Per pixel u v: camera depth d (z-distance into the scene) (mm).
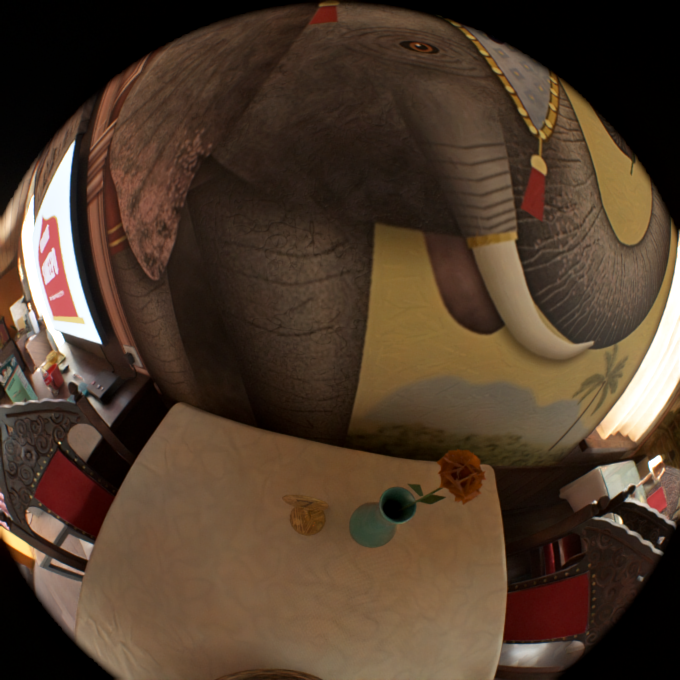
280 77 77
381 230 235
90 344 566
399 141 148
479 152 125
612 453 401
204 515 270
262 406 517
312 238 257
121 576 117
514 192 144
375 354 363
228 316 363
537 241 174
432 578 221
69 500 145
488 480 351
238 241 269
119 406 442
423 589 208
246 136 153
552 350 268
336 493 340
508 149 102
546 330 252
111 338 489
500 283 236
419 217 213
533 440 430
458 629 135
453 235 216
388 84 82
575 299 195
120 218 219
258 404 515
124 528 190
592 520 128
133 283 334
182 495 285
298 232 254
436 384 378
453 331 305
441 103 88
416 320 309
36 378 362
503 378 336
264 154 176
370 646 135
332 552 261
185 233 260
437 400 402
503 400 368
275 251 276
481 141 112
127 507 223
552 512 798
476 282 248
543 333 257
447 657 93
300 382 438
